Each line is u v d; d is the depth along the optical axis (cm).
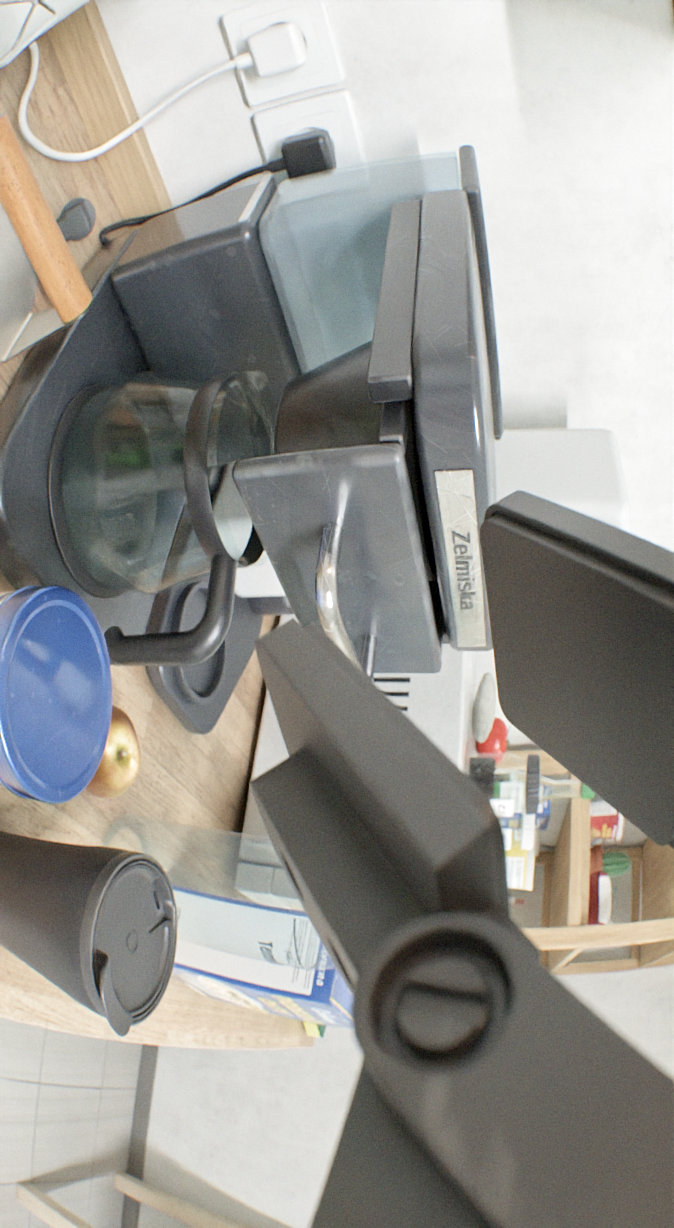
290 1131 151.8
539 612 7.5
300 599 31.7
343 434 29.5
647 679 5.9
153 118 39.9
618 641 6.2
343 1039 164.8
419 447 24.3
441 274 25.7
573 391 55.8
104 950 26.3
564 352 52.7
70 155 36.5
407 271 27.4
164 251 36.9
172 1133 156.8
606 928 94.5
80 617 26.6
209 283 38.1
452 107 37.0
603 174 37.9
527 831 74.9
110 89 35.7
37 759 23.2
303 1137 149.9
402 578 28.9
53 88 33.2
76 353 36.1
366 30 32.9
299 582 30.5
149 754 52.7
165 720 55.6
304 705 5.7
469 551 27.8
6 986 31.6
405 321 25.3
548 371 54.8
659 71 28.8
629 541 6.2
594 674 6.8
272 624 82.2
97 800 44.7
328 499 25.7
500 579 8.1
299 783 6.0
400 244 29.0
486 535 8.1
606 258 43.9
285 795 6.0
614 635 6.3
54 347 34.5
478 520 26.3
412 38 32.9
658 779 6.2
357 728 5.2
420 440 24.1
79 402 36.5
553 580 7.0
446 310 24.2
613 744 6.9
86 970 24.6
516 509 7.6
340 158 41.4
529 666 8.2
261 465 25.2
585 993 151.0
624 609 6.0
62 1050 134.9
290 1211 136.0
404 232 29.7
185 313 40.2
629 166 36.5
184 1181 146.4
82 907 25.7
